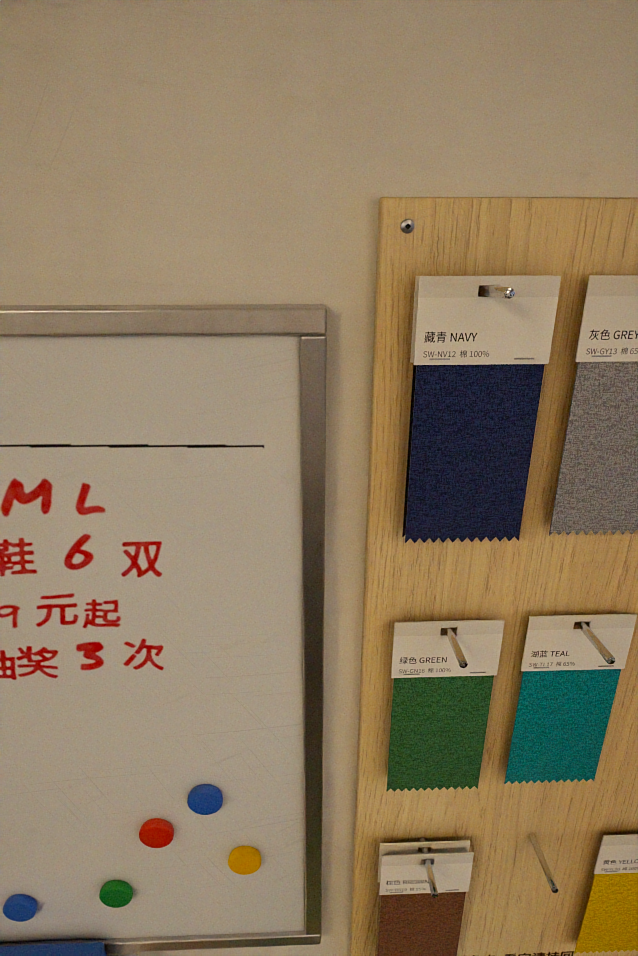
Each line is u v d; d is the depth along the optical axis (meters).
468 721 0.498
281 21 0.330
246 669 0.490
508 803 0.558
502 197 0.356
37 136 0.347
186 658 0.483
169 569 0.450
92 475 0.418
